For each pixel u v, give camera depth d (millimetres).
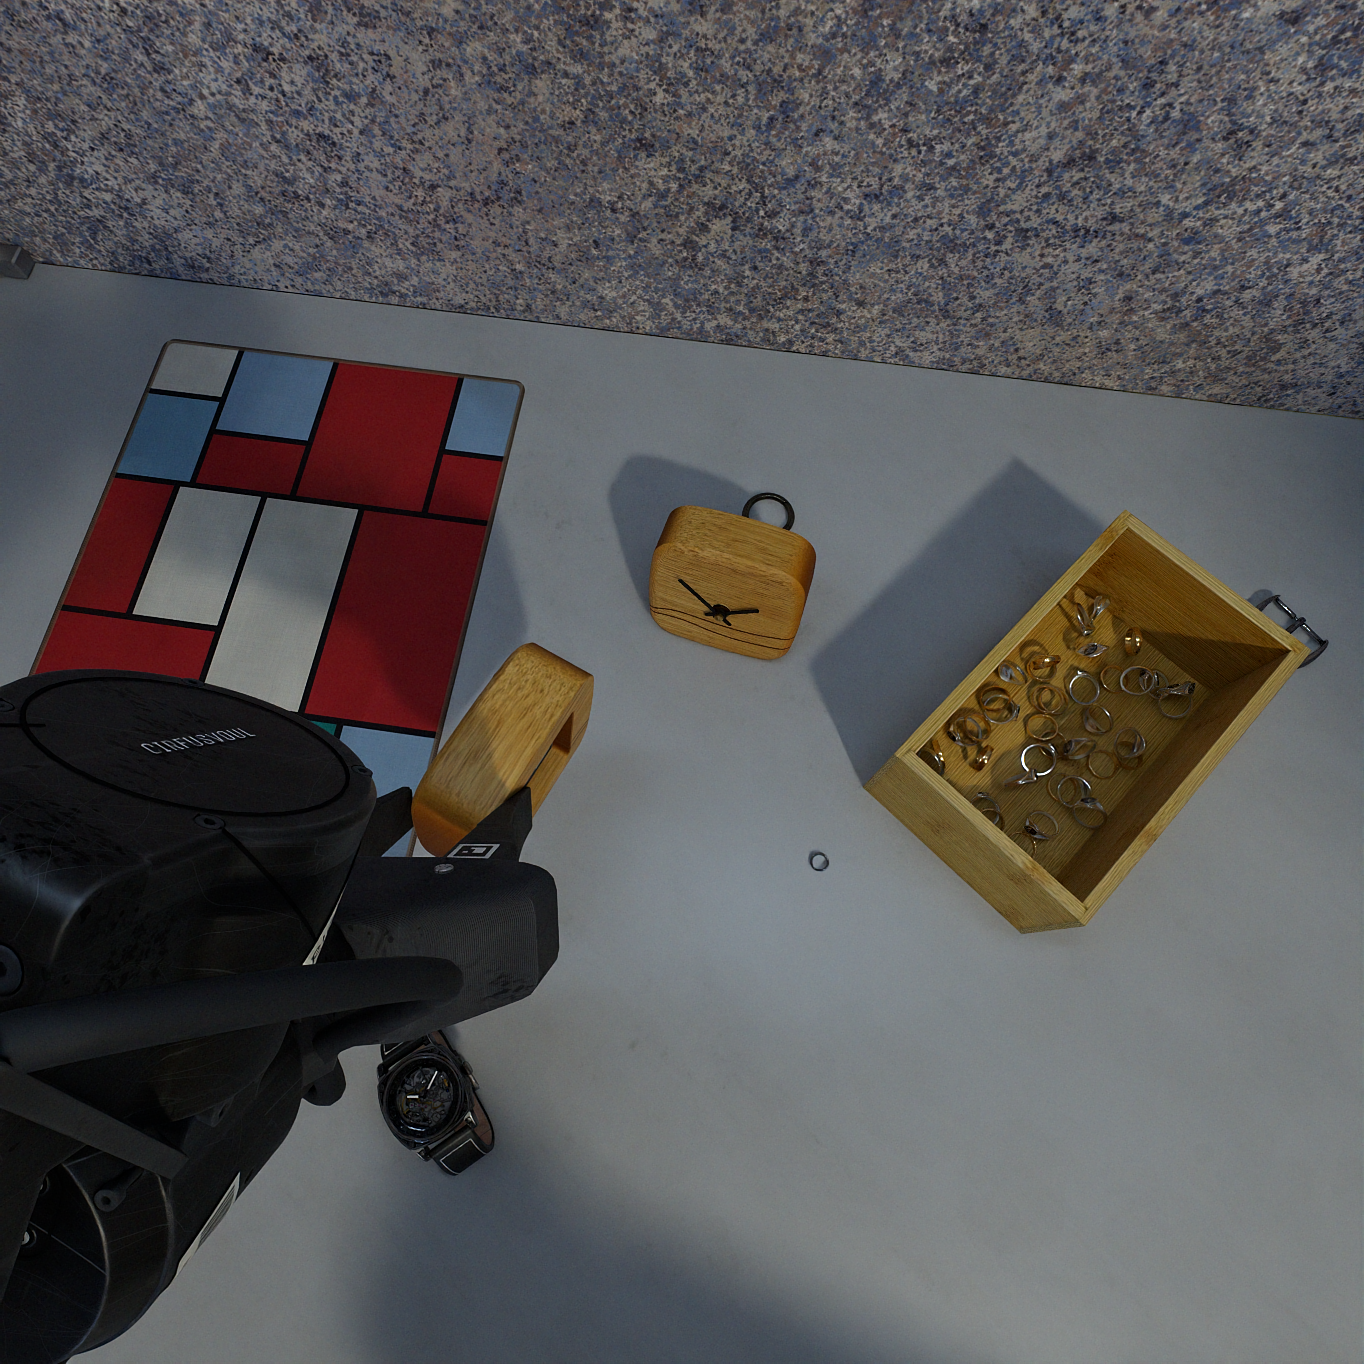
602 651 596
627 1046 516
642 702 584
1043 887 457
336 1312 473
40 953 99
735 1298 475
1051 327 614
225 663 592
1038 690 576
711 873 548
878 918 539
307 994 114
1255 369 623
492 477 638
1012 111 473
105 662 593
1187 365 629
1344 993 524
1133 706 572
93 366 672
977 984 526
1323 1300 474
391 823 363
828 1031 518
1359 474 639
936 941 534
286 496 634
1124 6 417
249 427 653
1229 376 633
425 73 502
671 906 542
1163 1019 520
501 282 650
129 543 622
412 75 504
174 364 671
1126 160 490
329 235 631
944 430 652
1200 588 517
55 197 635
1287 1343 468
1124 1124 502
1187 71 440
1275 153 474
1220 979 527
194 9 486
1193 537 623
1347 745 573
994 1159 496
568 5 454
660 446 648
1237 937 535
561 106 509
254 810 130
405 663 592
